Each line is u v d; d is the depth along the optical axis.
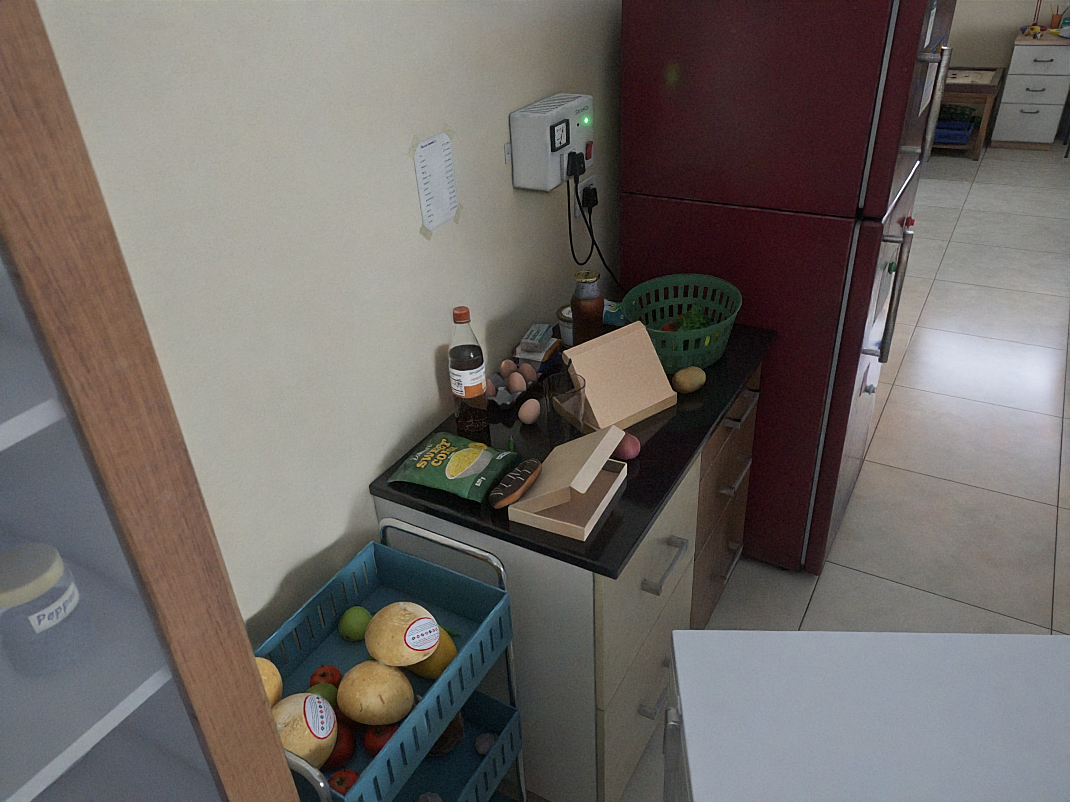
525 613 1.548
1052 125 6.010
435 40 1.478
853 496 2.832
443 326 1.700
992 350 3.649
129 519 0.633
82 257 0.555
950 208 5.218
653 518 1.471
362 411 1.528
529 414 1.717
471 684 1.342
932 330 3.838
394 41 1.386
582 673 1.547
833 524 2.445
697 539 1.927
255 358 1.270
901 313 4.004
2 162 0.500
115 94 0.989
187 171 1.095
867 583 2.480
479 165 1.685
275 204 1.237
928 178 5.756
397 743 1.172
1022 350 3.635
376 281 1.481
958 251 4.621
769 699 1.142
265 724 0.829
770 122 1.901
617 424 1.689
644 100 2.025
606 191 2.247
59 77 0.518
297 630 1.390
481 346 1.851
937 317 3.948
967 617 2.351
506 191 1.798
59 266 0.543
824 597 2.439
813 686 1.157
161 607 0.680
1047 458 2.964
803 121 1.865
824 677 1.169
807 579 2.505
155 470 0.644
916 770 1.044
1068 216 4.982
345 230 1.381
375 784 1.218
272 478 1.361
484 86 1.640
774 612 2.398
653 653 1.802
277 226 1.250
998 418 3.194
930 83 2.030
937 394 3.363
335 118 1.306
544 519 1.434
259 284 1.244
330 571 1.552
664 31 1.924
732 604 2.432
